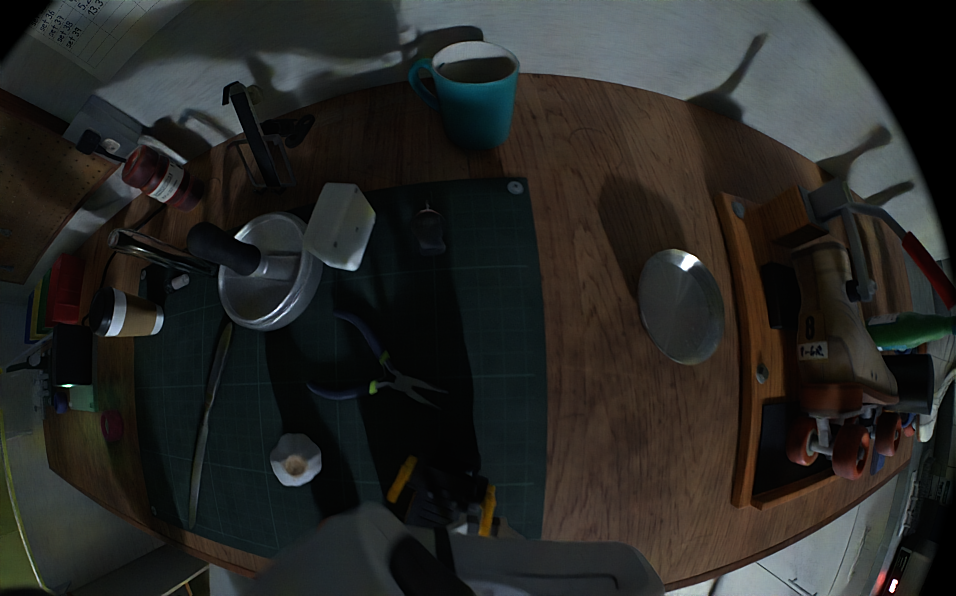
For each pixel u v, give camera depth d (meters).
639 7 0.112
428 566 0.070
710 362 0.237
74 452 0.420
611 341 0.255
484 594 0.113
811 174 0.172
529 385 0.265
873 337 0.138
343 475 0.292
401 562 0.062
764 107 0.147
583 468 0.261
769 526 0.216
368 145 0.286
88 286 0.394
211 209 0.322
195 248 0.184
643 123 0.235
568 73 0.243
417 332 0.278
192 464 0.328
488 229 0.267
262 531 0.312
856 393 0.106
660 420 0.248
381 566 0.058
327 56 0.222
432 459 0.239
